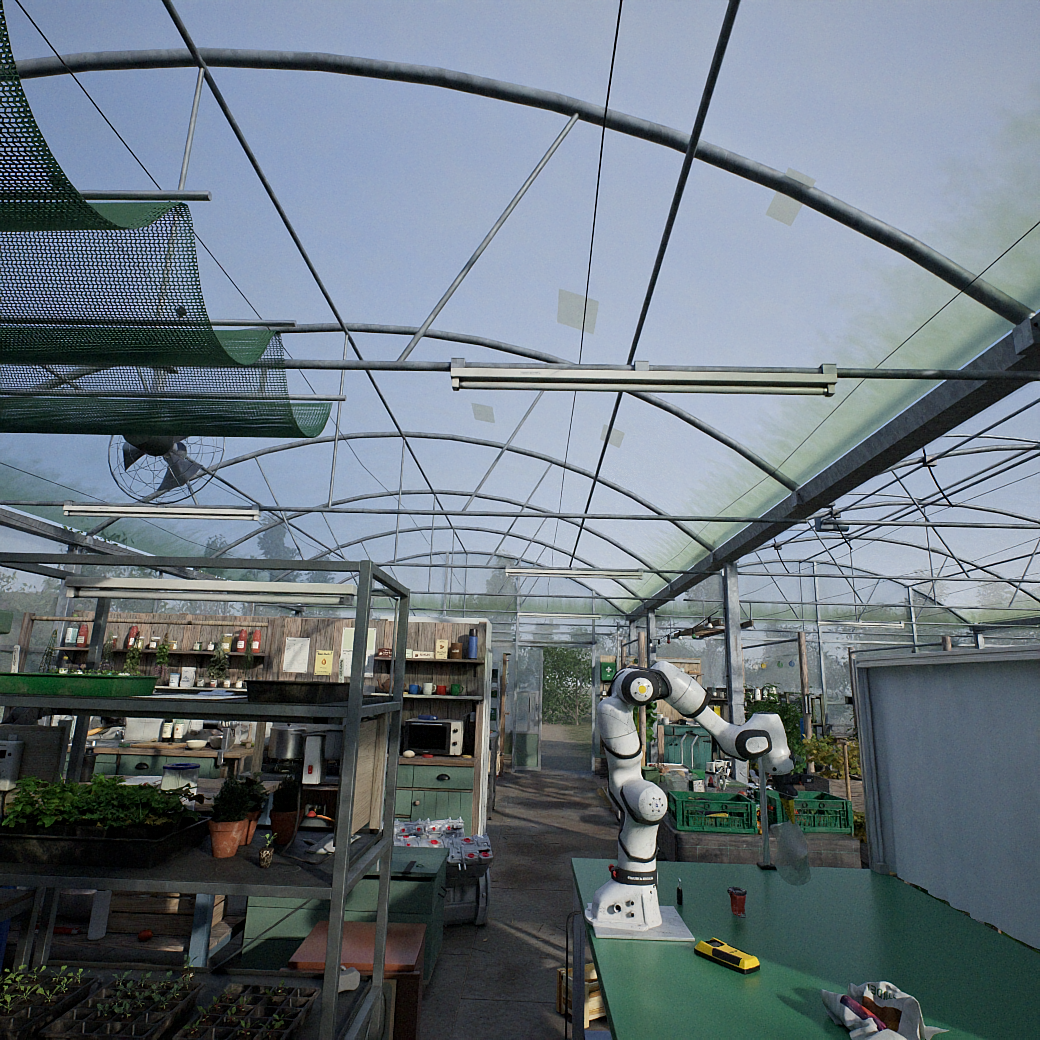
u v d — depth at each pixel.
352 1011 1.851
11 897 2.062
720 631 8.941
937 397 2.686
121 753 5.136
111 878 1.635
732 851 3.302
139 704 1.732
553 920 4.329
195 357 1.445
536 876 5.290
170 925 3.294
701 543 6.084
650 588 9.156
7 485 5.150
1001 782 1.996
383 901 2.105
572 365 2.193
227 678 5.714
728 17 1.874
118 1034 1.620
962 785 2.159
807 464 3.896
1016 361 2.272
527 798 8.819
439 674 5.808
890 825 2.624
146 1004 1.785
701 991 1.524
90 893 3.435
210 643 5.768
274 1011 1.772
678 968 1.644
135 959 3.549
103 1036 1.611
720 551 5.852
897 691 2.575
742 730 2.066
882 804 2.661
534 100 2.448
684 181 2.487
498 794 9.058
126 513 4.221
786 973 1.635
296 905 3.300
